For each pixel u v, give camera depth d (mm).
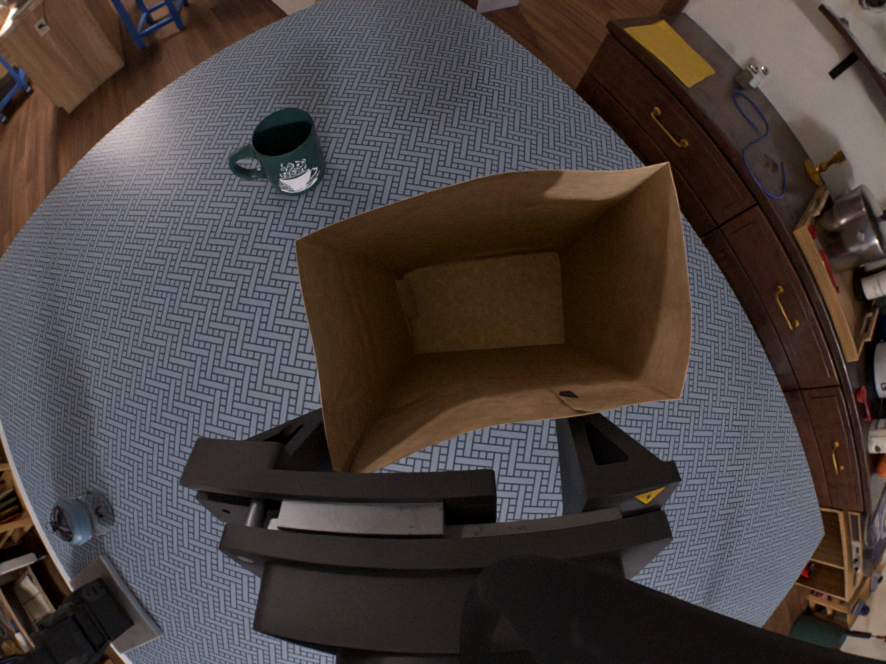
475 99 557
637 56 653
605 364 198
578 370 182
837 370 592
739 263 766
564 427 130
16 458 363
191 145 497
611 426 120
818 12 335
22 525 807
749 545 480
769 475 505
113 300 444
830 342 580
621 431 117
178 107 508
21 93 1306
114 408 419
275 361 460
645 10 1896
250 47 543
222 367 451
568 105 576
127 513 394
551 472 472
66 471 385
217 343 455
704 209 779
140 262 459
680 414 504
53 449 387
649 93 697
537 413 122
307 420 128
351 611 63
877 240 409
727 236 758
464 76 564
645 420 496
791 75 555
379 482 85
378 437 152
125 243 460
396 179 517
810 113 576
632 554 69
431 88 553
